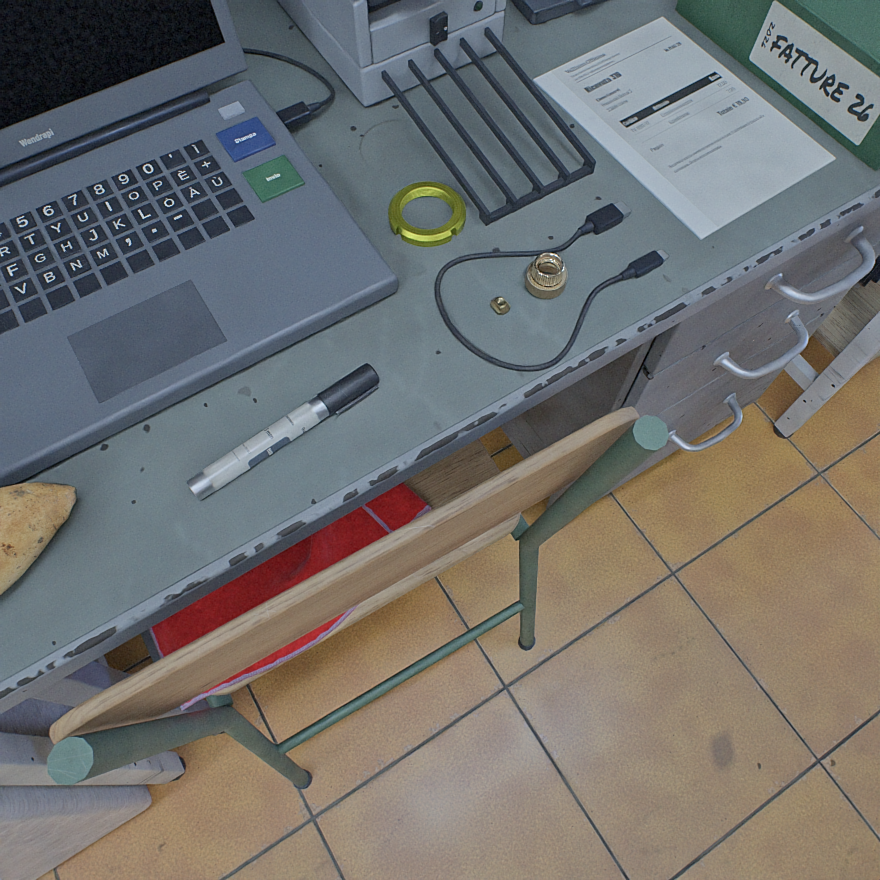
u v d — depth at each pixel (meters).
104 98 0.546
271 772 1.075
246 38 0.651
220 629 0.384
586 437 0.434
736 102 0.618
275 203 0.541
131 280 0.510
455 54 0.615
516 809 1.056
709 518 1.249
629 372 0.740
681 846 1.037
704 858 1.031
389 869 1.022
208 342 0.488
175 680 0.403
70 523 0.455
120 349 0.485
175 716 0.529
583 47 0.649
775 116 0.611
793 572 1.209
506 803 1.059
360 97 0.604
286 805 1.056
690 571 1.209
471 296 0.531
